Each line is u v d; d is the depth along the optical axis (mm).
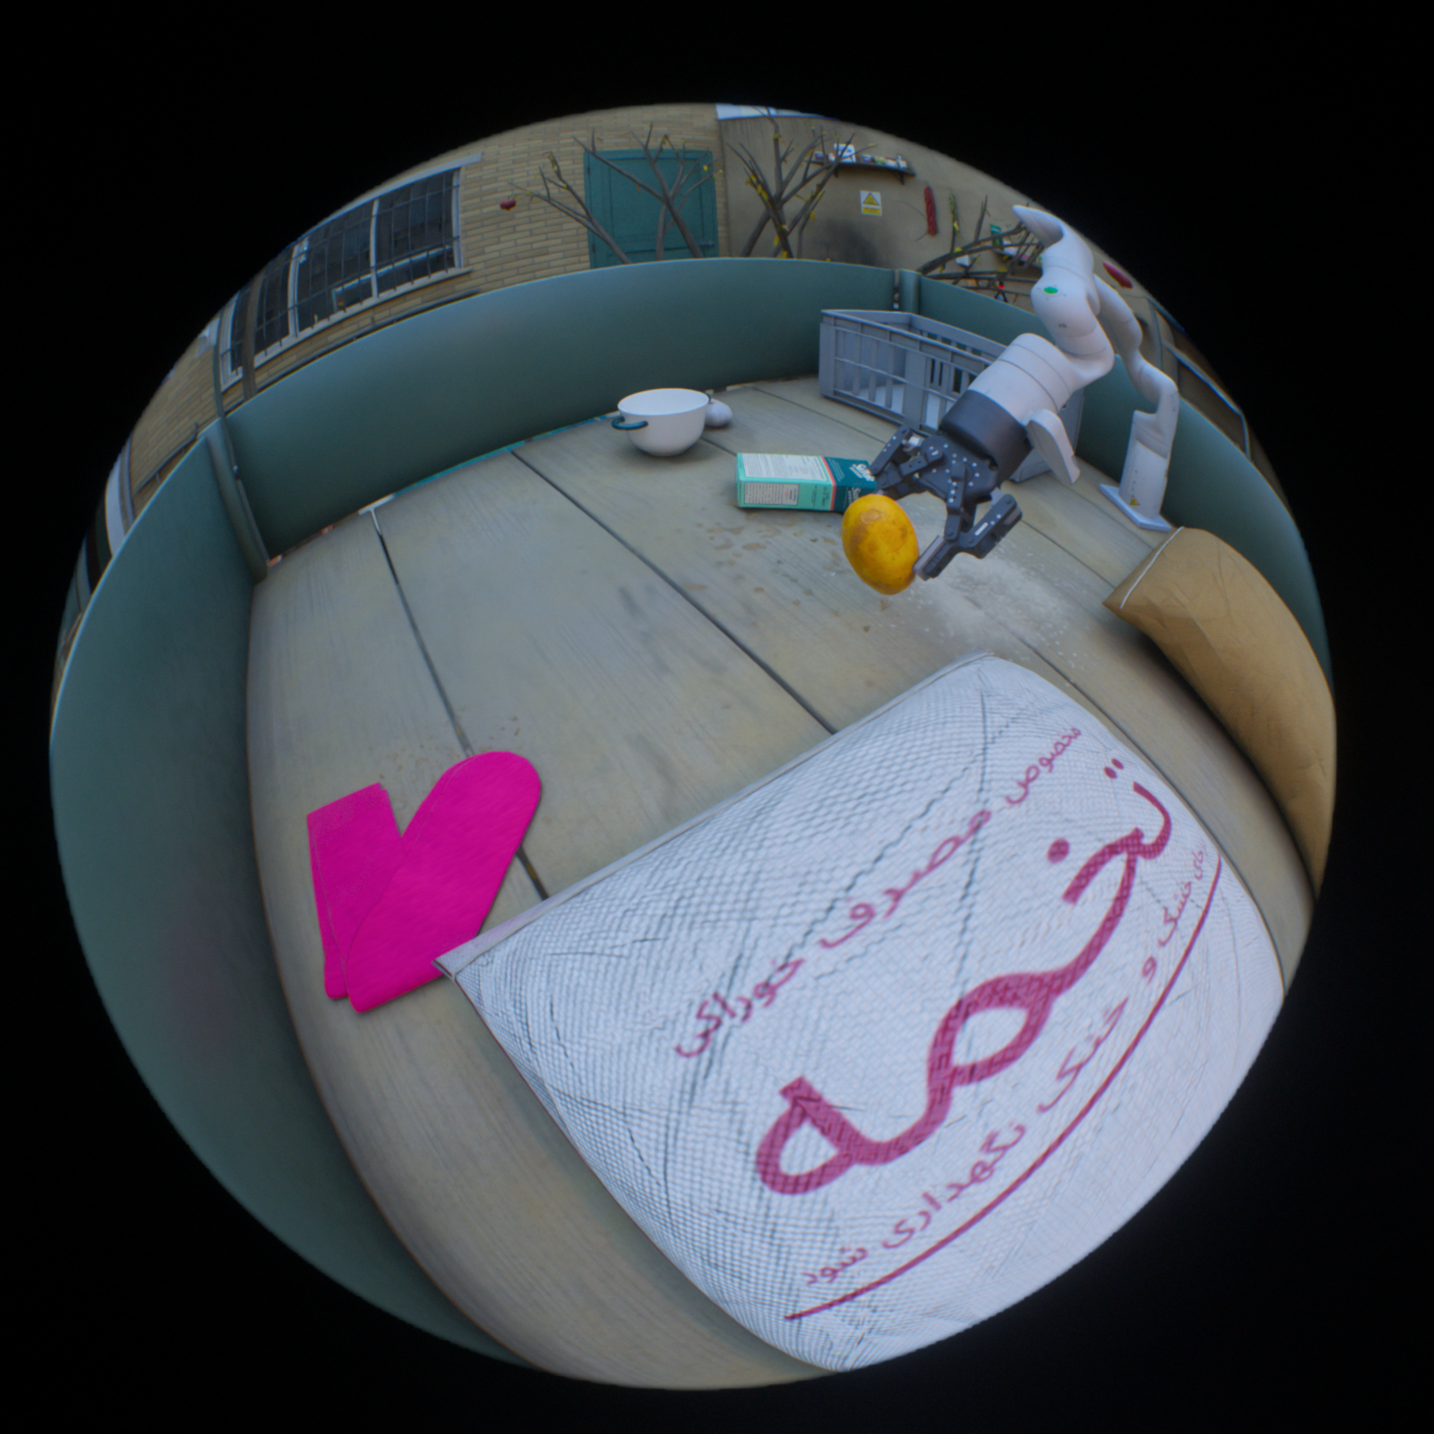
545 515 716
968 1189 144
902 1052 188
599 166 2202
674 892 265
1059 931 210
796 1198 160
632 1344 178
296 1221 127
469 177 1776
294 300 1862
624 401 781
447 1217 242
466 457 855
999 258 1746
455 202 2001
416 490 824
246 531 641
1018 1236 119
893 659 525
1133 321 398
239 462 584
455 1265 214
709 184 2697
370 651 570
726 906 250
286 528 726
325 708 521
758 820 293
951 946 214
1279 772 342
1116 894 217
